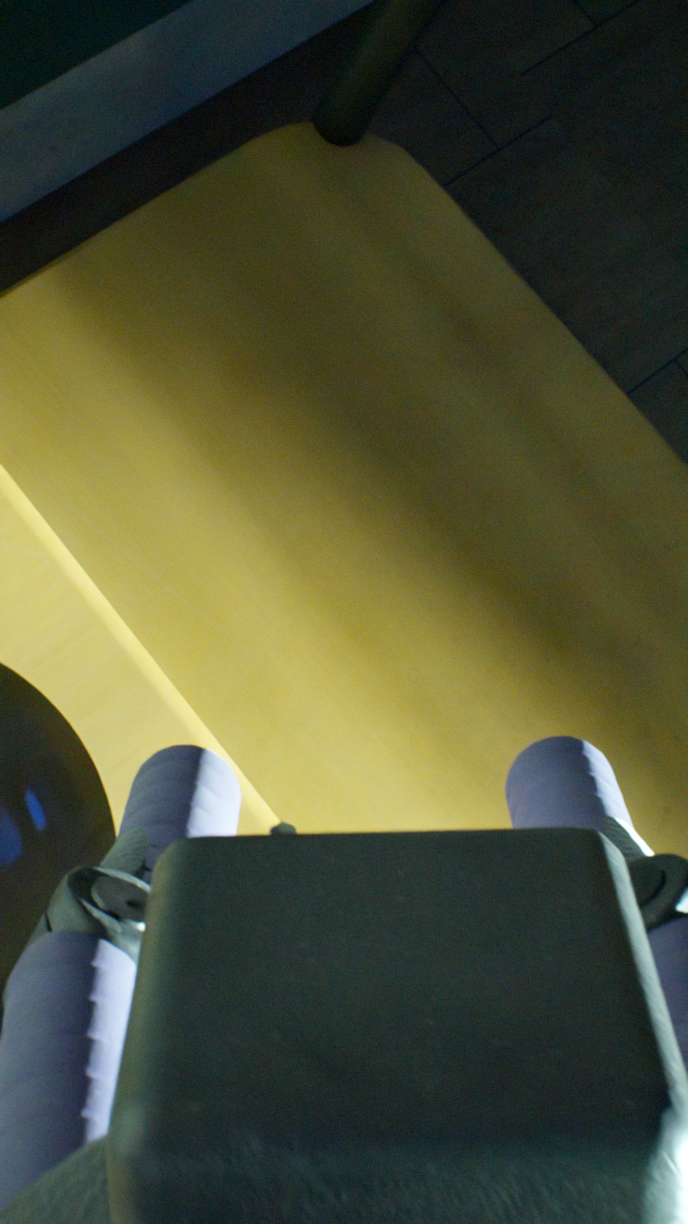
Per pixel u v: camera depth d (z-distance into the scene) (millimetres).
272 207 748
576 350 761
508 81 1346
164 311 724
